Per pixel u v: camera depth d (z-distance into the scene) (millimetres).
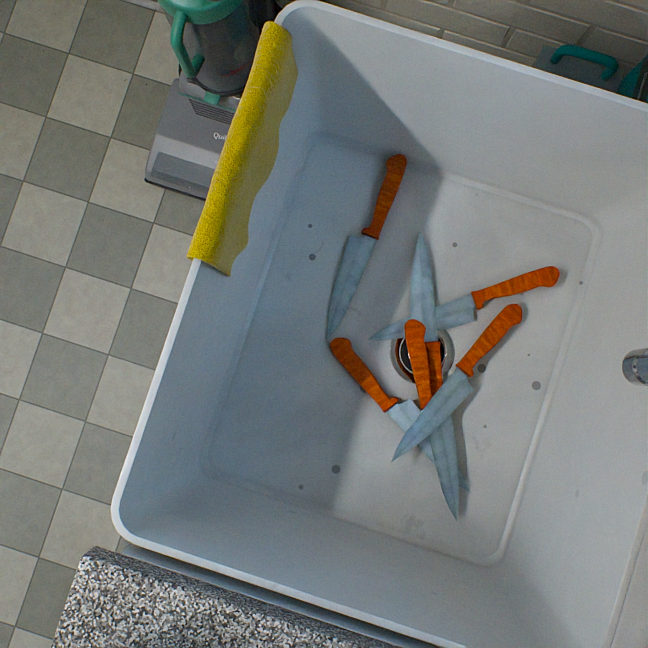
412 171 1010
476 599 819
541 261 1001
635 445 726
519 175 940
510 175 949
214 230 688
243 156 697
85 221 1565
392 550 908
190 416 853
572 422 893
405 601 736
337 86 857
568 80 700
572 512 814
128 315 1552
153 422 705
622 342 829
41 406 1541
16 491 1530
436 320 991
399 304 998
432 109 837
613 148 791
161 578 639
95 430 1537
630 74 1050
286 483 984
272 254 1003
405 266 1002
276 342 996
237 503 894
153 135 1575
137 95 1581
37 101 1581
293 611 668
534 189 969
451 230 1004
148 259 1559
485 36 1256
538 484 935
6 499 1529
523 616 808
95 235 1563
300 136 970
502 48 1281
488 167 947
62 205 1567
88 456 1534
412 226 1005
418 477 984
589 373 890
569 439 886
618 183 871
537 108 759
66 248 1561
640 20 1073
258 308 999
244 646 629
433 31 1296
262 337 996
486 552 977
